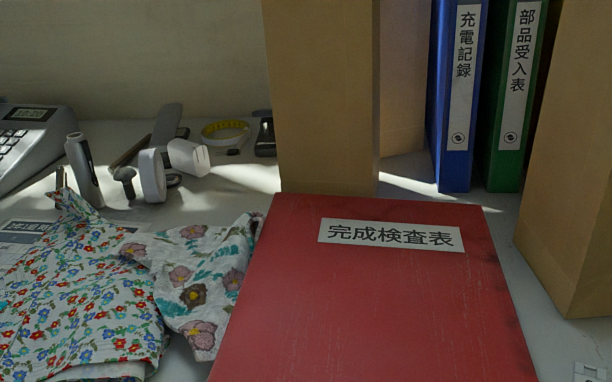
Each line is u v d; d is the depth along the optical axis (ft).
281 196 1.938
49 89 3.125
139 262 1.707
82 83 3.079
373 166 2.165
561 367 1.321
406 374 1.216
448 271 1.553
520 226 1.737
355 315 1.387
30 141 2.520
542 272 1.584
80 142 2.031
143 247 1.749
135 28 2.868
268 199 2.179
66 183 2.439
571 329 1.432
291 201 1.907
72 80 3.077
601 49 1.234
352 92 1.837
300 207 1.870
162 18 2.822
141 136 2.897
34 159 2.510
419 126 2.432
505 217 1.941
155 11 2.807
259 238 1.699
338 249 1.648
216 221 2.052
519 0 1.721
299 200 1.913
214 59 2.906
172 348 1.468
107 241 1.896
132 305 1.501
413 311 1.402
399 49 2.221
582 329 1.429
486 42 2.110
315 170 2.022
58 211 2.208
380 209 1.861
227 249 1.687
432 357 1.262
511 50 1.806
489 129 2.051
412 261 1.595
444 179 2.096
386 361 1.250
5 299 1.694
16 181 2.413
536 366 1.329
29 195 2.356
